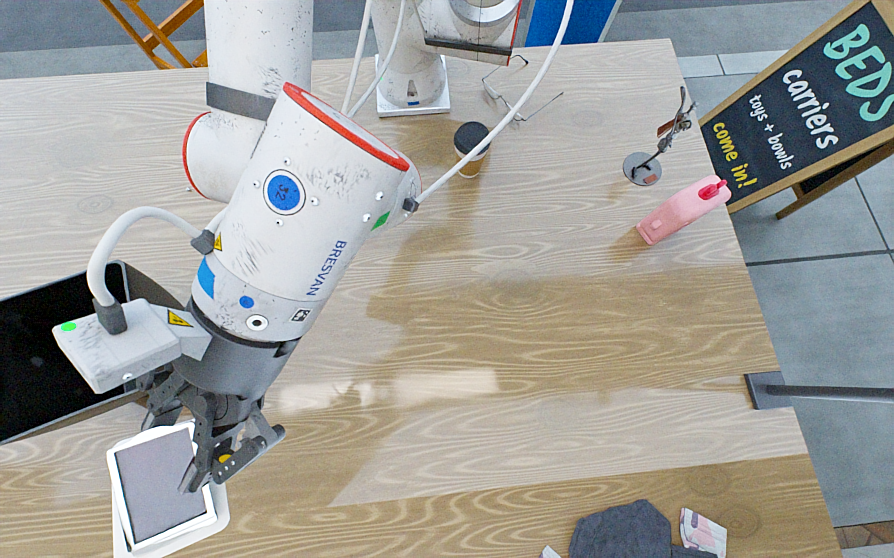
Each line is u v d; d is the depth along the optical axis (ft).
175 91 2.471
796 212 5.359
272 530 1.760
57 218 2.202
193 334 0.641
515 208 2.255
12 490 1.795
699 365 2.002
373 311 2.065
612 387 1.964
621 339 2.036
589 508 1.802
